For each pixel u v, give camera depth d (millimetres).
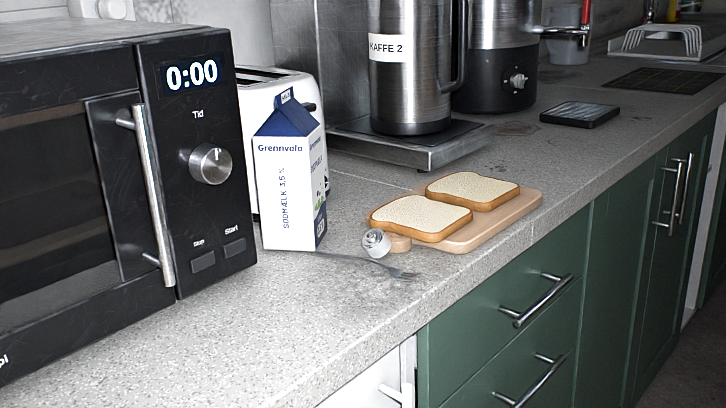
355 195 992
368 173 1086
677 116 1334
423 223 808
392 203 876
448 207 853
